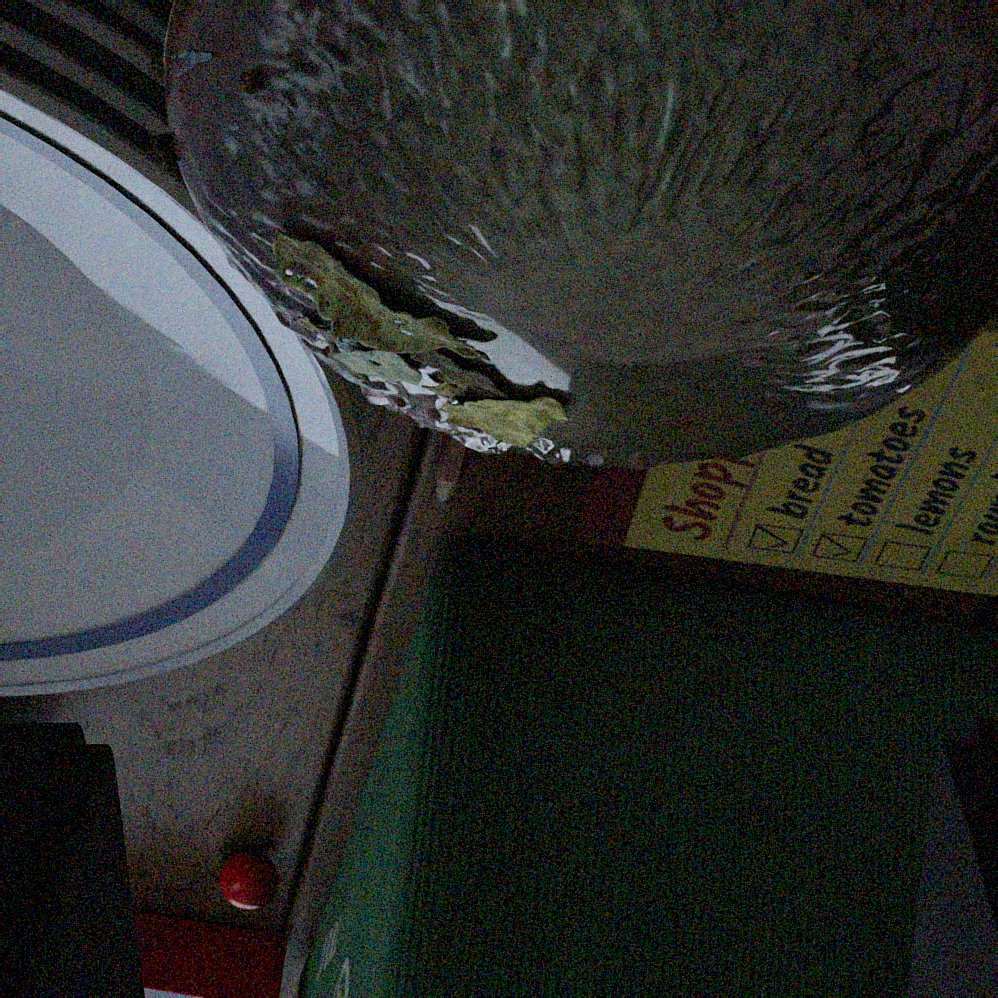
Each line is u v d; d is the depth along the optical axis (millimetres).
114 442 442
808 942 508
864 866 521
